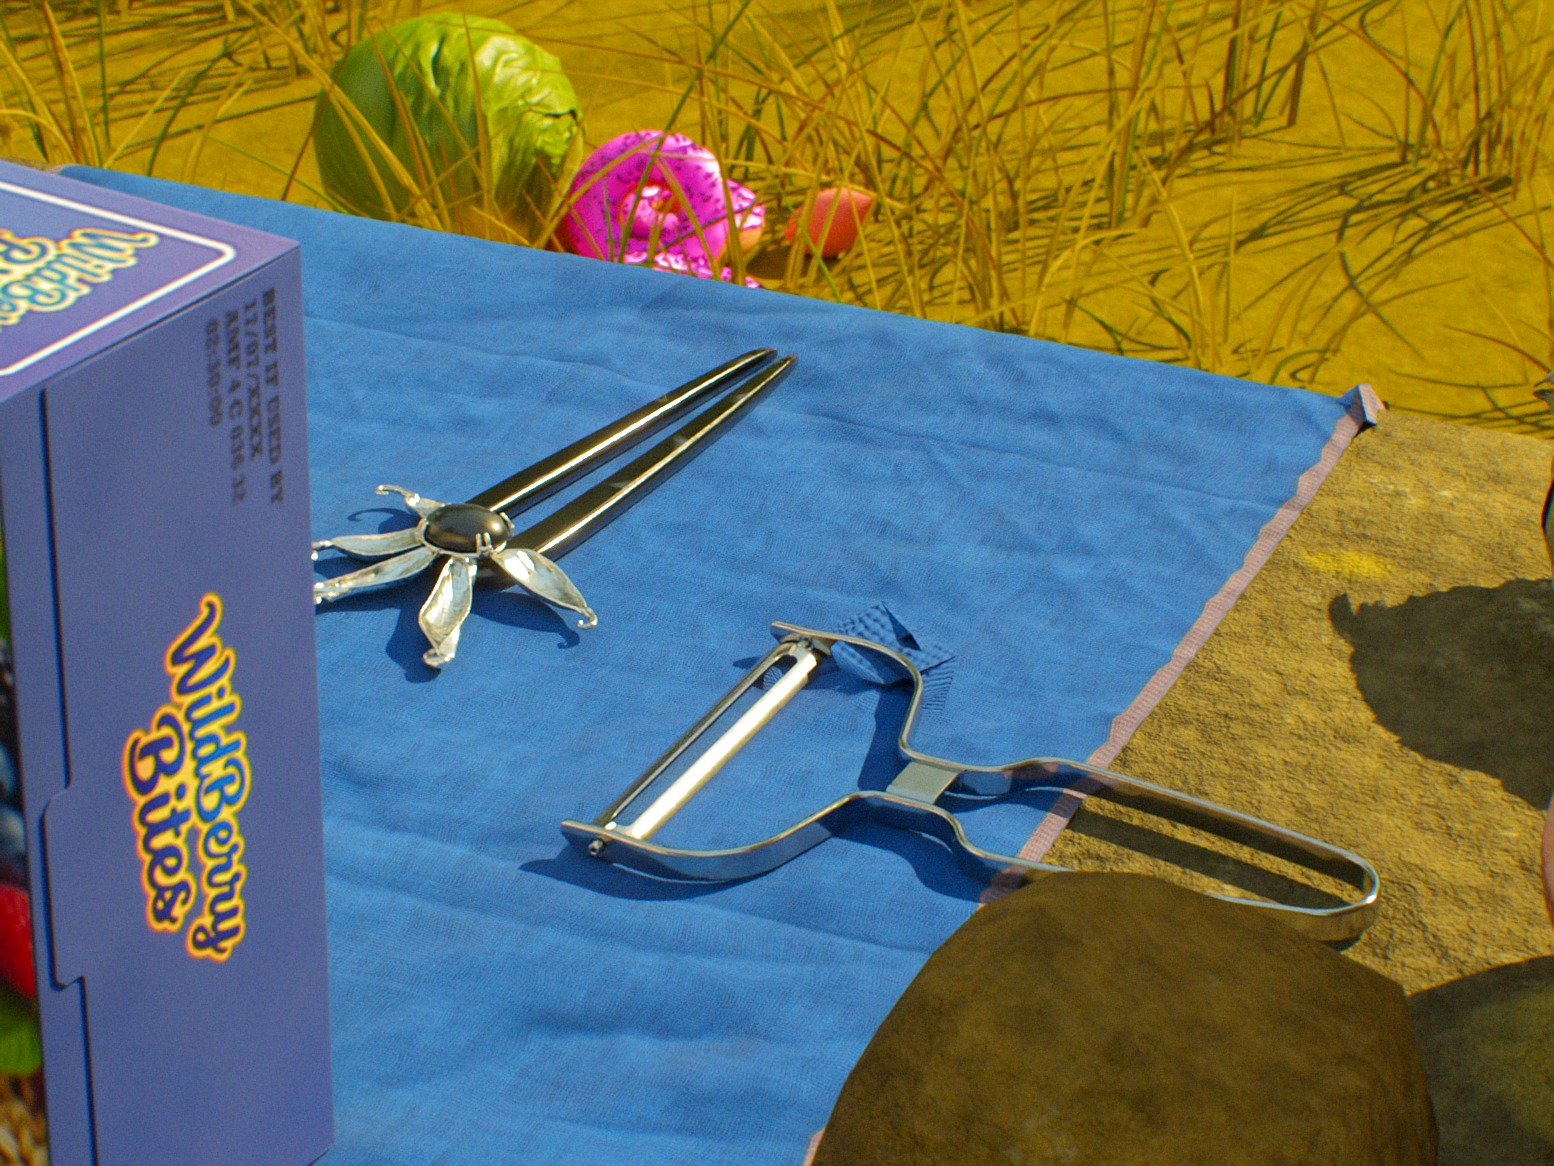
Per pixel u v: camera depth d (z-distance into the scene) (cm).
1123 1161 54.7
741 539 79.7
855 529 80.1
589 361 86.2
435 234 92.1
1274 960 59.7
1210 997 57.8
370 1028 65.0
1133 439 83.7
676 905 68.2
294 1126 61.0
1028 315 266.6
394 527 79.7
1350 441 83.6
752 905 68.2
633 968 66.5
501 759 72.3
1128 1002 56.5
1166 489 81.7
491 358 86.6
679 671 75.1
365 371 86.1
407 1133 62.5
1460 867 69.7
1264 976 59.1
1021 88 256.1
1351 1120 56.0
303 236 91.9
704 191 268.7
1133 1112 55.0
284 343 55.9
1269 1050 57.1
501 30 268.0
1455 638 76.8
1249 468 82.6
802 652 74.9
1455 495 81.9
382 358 86.6
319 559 78.6
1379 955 67.3
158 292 54.2
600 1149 62.3
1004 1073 55.3
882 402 85.1
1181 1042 56.2
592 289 89.6
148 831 56.0
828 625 76.7
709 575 78.4
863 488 81.6
